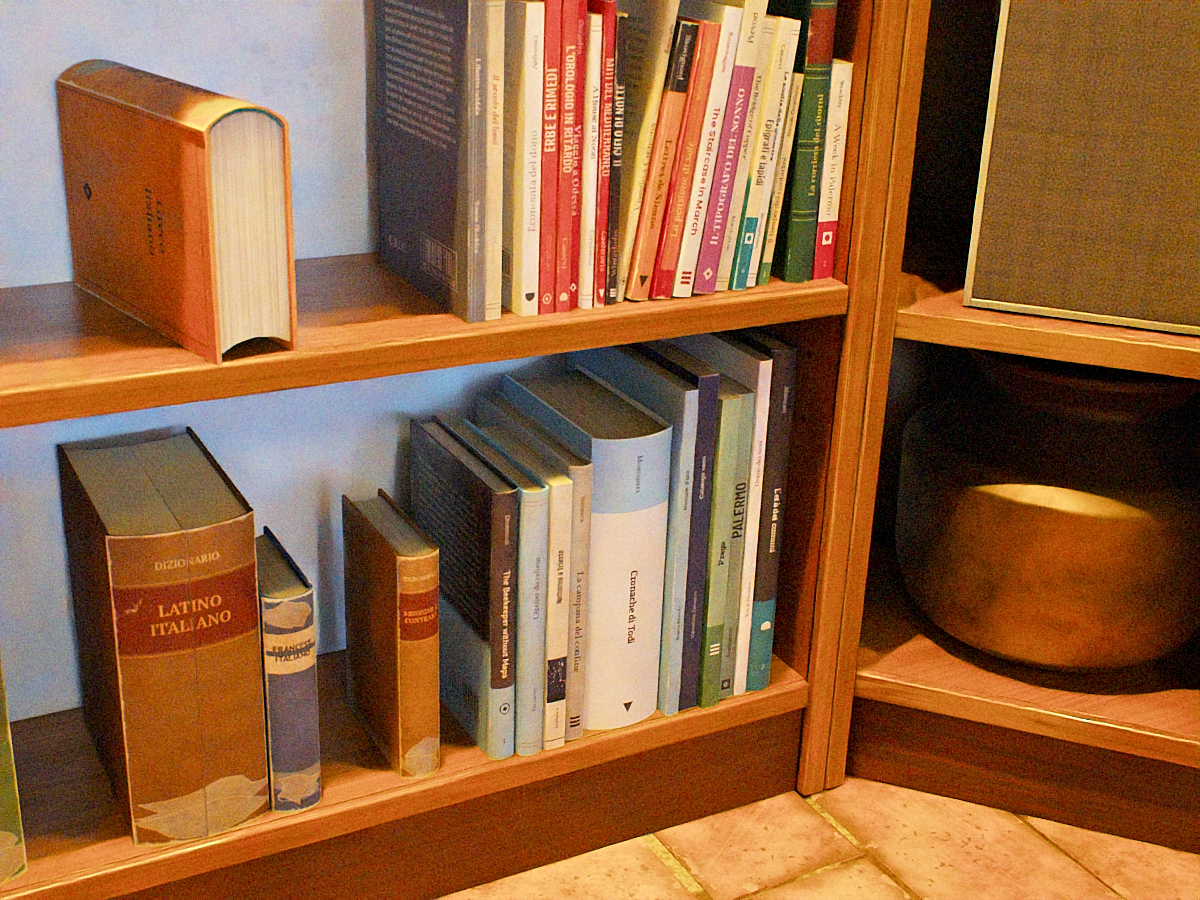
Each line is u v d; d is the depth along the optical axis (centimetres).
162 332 88.5
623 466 101.0
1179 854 113.6
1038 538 110.3
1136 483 109.3
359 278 101.1
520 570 99.9
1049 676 117.5
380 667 102.2
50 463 101.8
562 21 88.9
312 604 93.9
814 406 109.6
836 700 116.5
